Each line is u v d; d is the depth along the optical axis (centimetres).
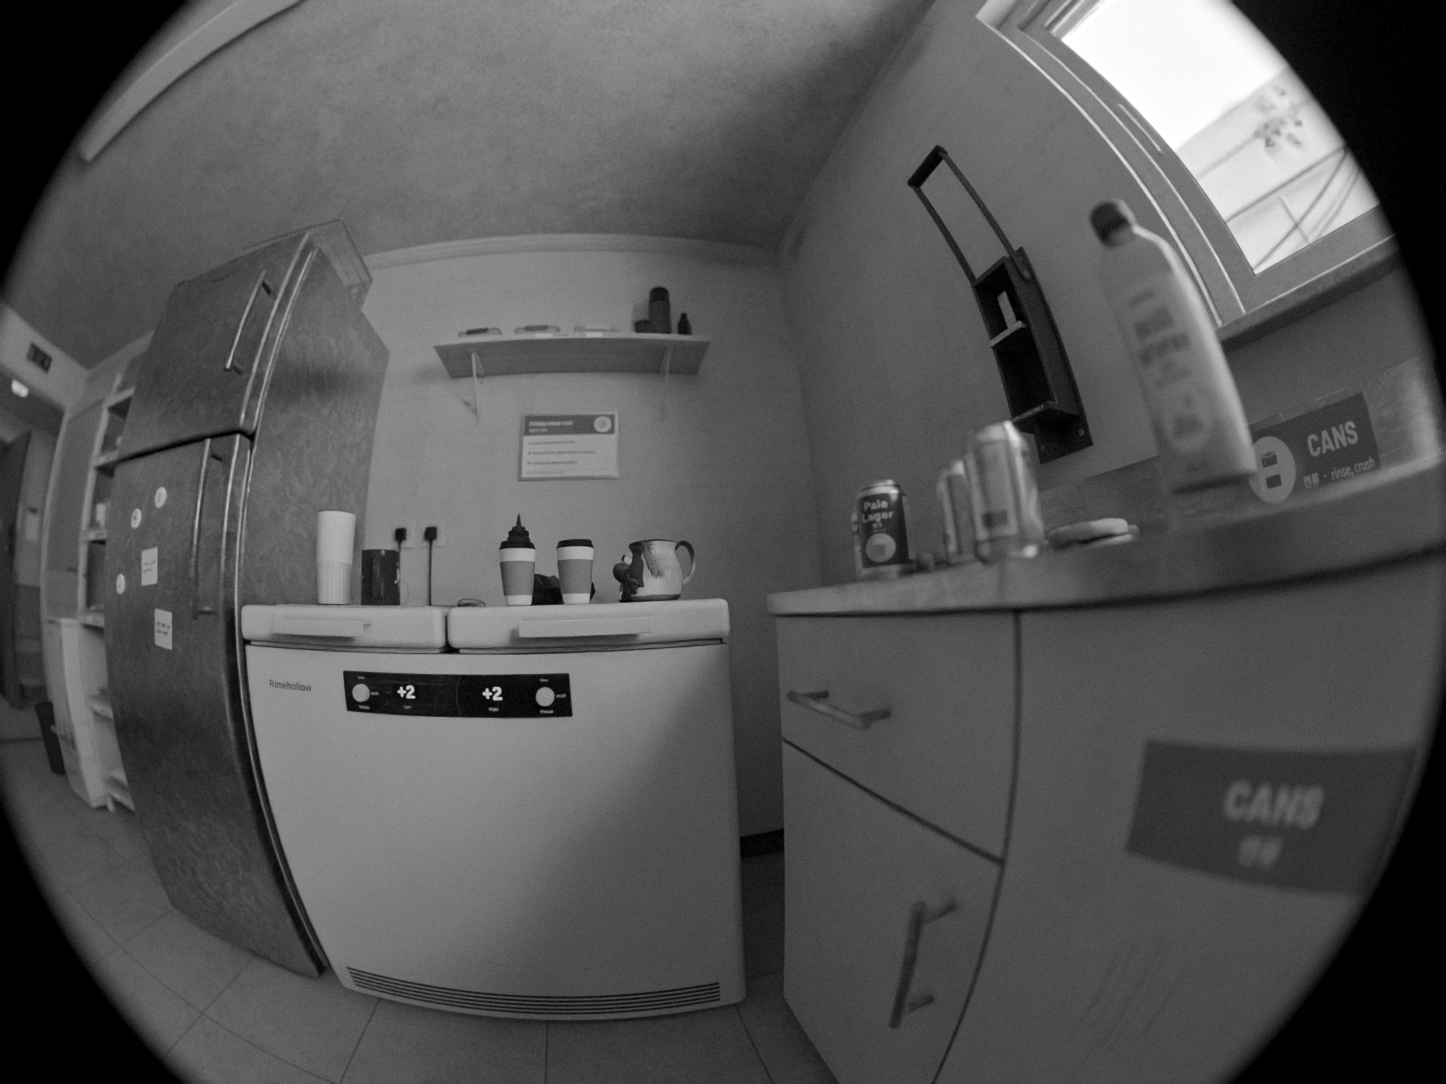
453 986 52.3
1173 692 13.9
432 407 135.3
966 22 44.3
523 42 65.6
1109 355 49.4
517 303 146.6
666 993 61.6
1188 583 13.0
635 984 60.8
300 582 82.6
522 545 73.7
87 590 73.6
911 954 25.2
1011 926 20.4
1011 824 23.5
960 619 31.1
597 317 152.4
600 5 58.2
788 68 83.9
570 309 150.6
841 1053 36.1
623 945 62.2
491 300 144.6
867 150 99.8
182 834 38.5
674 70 84.9
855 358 126.6
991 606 26.8
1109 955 11.7
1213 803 9.7
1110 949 11.9
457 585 130.3
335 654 59.6
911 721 36.4
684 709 71.5
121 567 43.3
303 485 84.1
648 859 66.3
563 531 140.0
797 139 113.3
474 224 137.5
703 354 143.3
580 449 144.0
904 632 38.1
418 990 49.8
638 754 68.9
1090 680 19.4
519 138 102.4
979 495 35.4
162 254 63.8
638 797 67.7
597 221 149.9
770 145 116.7
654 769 69.0
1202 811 10.2
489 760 63.5
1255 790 7.4
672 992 61.8
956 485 45.1
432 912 55.4
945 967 25.2
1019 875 21.4
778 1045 51.4
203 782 44.6
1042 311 59.0
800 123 106.1
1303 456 18.9
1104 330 49.2
